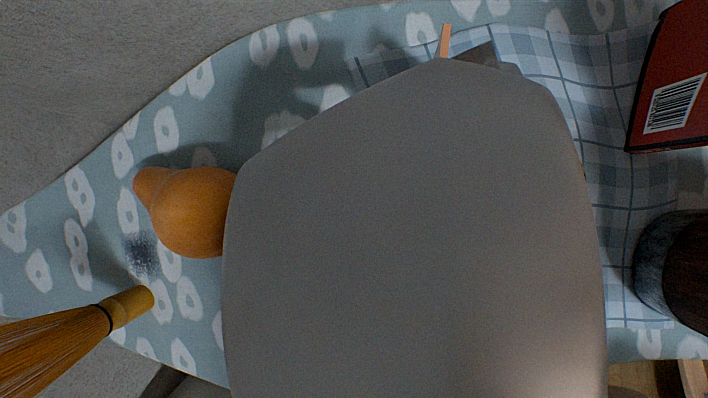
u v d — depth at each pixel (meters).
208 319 0.194
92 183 0.190
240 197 0.055
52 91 0.275
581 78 0.174
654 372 1.082
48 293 0.197
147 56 0.250
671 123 0.147
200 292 0.193
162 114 0.186
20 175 0.283
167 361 0.198
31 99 0.287
